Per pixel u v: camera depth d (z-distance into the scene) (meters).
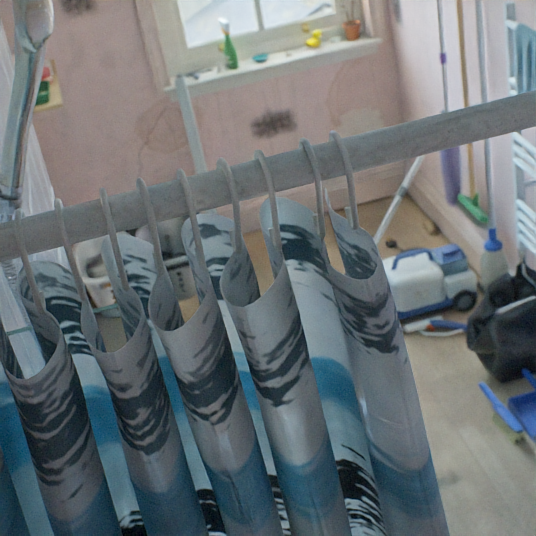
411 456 0.660
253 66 4.858
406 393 0.635
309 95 5.001
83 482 0.616
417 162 4.518
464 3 3.936
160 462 0.616
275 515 0.688
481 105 0.631
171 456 0.625
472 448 3.591
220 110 4.935
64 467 0.600
